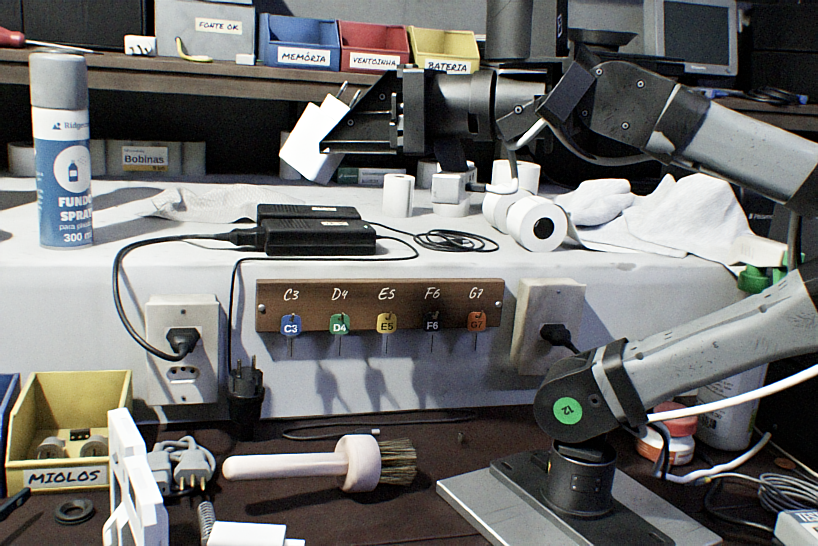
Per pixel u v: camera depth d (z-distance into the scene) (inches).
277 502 29.41
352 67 46.03
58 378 32.38
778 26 60.18
